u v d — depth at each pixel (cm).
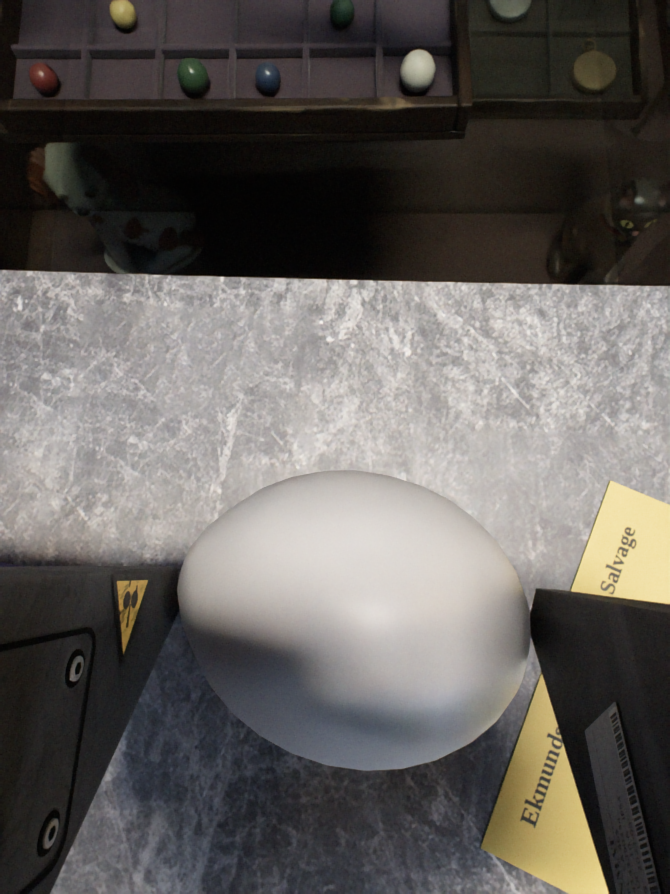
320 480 12.5
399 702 10.5
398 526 11.3
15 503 17.3
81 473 17.4
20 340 18.2
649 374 17.8
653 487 17.1
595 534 16.8
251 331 18.2
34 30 38.1
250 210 65.3
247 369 18.0
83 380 18.0
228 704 11.8
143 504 17.2
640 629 7.9
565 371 17.8
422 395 17.7
